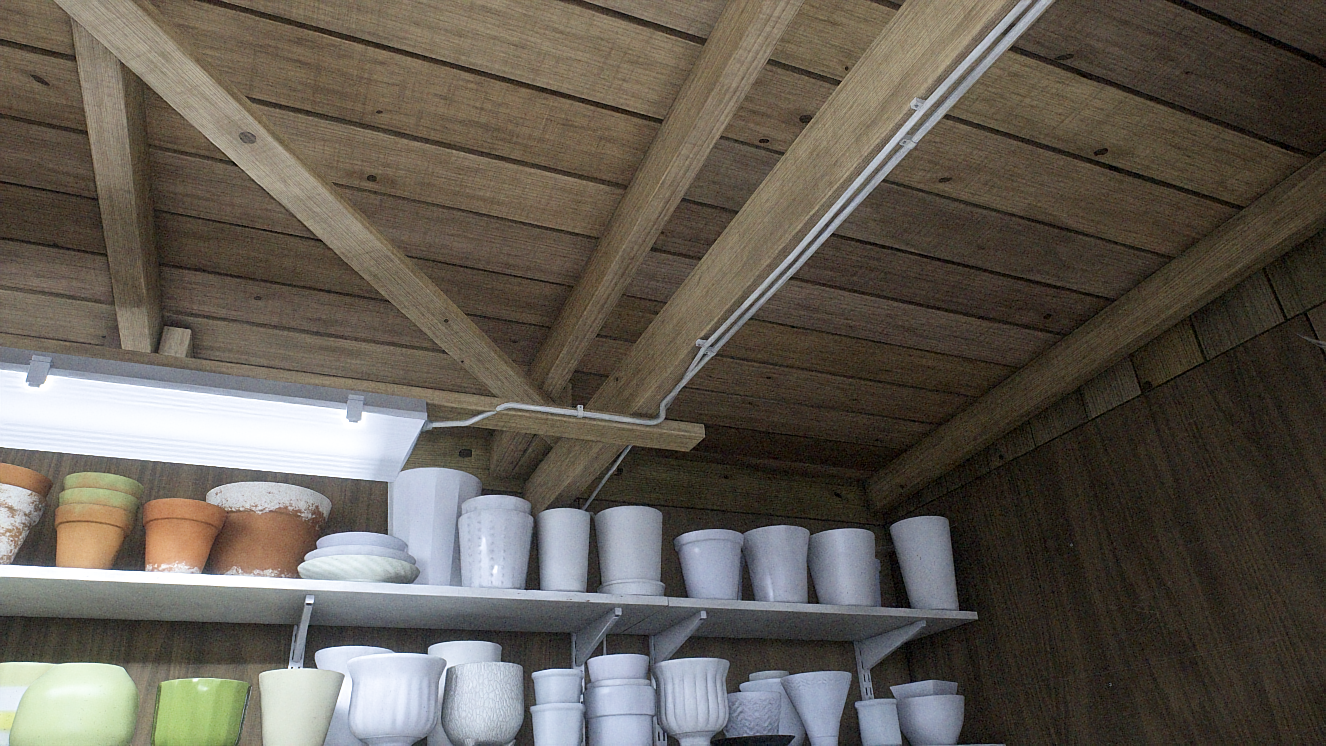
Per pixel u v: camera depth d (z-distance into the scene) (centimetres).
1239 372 159.7
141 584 144.1
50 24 108.2
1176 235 163.5
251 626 173.5
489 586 165.9
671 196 129.4
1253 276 159.9
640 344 148.8
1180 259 168.2
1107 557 179.7
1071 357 188.9
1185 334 170.6
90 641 161.9
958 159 141.4
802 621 199.3
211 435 118.3
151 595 150.3
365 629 181.6
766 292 116.3
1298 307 151.8
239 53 113.9
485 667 158.4
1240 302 161.4
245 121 108.1
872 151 93.4
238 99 106.2
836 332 182.8
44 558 164.8
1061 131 138.1
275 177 116.4
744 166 139.2
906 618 202.7
